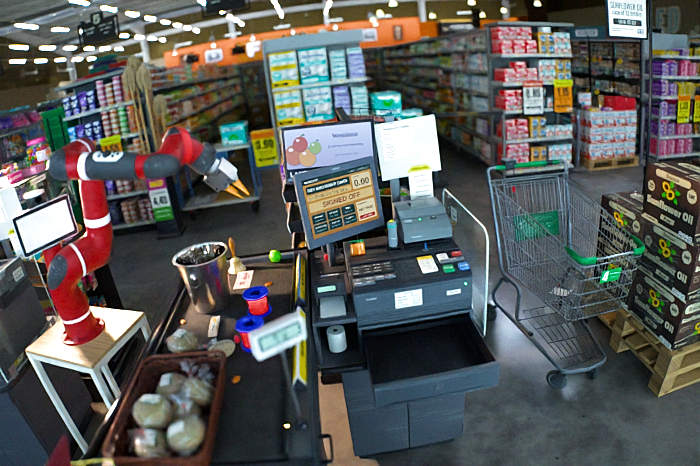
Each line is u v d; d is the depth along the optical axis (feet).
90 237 4.782
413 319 5.003
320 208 5.415
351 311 4.955
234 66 41.256
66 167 3.848
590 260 5.415
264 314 5.042
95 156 3.874
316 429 3.504
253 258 6.451
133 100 14.093
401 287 4.844
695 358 5.931
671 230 5.610
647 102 18.308
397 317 4.984
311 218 5.370
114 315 5.429
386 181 6.640
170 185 15.630
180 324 4.997
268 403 3.653
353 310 4.971
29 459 5.398
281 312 5.081
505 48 15.858
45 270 6.532
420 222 5.518
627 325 7.035
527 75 16.295
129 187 16.293
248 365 4.187
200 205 17.187
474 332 4.889
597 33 20.996
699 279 5.257
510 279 7.880
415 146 6.081
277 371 4.069
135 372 4.020
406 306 4.932
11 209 5.685
